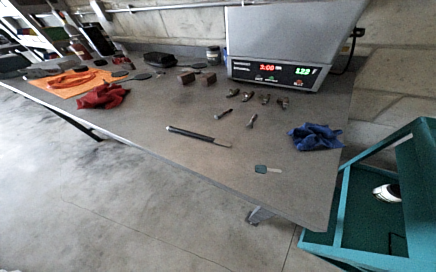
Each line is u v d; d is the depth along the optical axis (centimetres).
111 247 88.1
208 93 55.7
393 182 62.8
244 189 27.4
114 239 91.1
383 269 30.2
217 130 39.9
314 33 37.4
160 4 78.1
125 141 41.3
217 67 75.5
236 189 27.5
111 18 100.7
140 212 101.8
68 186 120.5
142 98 56.2
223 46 80.8
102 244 89.5
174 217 98.0
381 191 55.5
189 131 38.4
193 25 79.0
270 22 39.7
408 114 66.5
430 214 30.6
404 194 38.3
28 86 73.3
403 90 60.7
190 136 38.9
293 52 42.8
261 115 43.6
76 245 90.0
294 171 29.4
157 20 86.4
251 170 30.2
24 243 92.6
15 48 150.7
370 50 55.6
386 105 67.7
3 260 86.9
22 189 121.3
